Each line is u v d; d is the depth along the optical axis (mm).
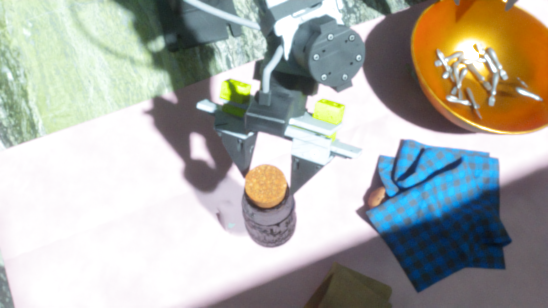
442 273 1011
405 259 1019
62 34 1191
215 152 1094
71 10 1212
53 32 1192
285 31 710
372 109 1124
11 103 1134
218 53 1174
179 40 1185
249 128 729
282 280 1008
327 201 1060
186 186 1070
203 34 1178
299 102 782
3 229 1040
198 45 1178
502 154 1092
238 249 1028
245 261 1019
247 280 1008
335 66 690
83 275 1012
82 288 1004
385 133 1105
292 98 739
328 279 969
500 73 1138
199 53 1174
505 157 1090
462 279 1007
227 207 1055
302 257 1022
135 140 1104
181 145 1100
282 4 689
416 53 1081
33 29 1195
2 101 1135
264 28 712
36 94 1141
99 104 1133
